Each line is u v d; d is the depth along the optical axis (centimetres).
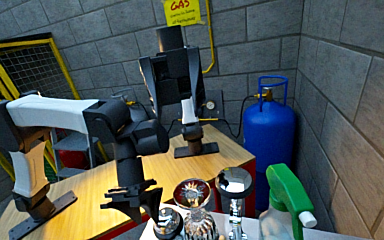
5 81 127.6
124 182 35.7
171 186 63.5
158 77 35.8
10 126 37.2
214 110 141.2
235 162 68.4
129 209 39.2
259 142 105.8
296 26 100.7
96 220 56.3
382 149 39.6
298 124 109.4
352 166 51.5
